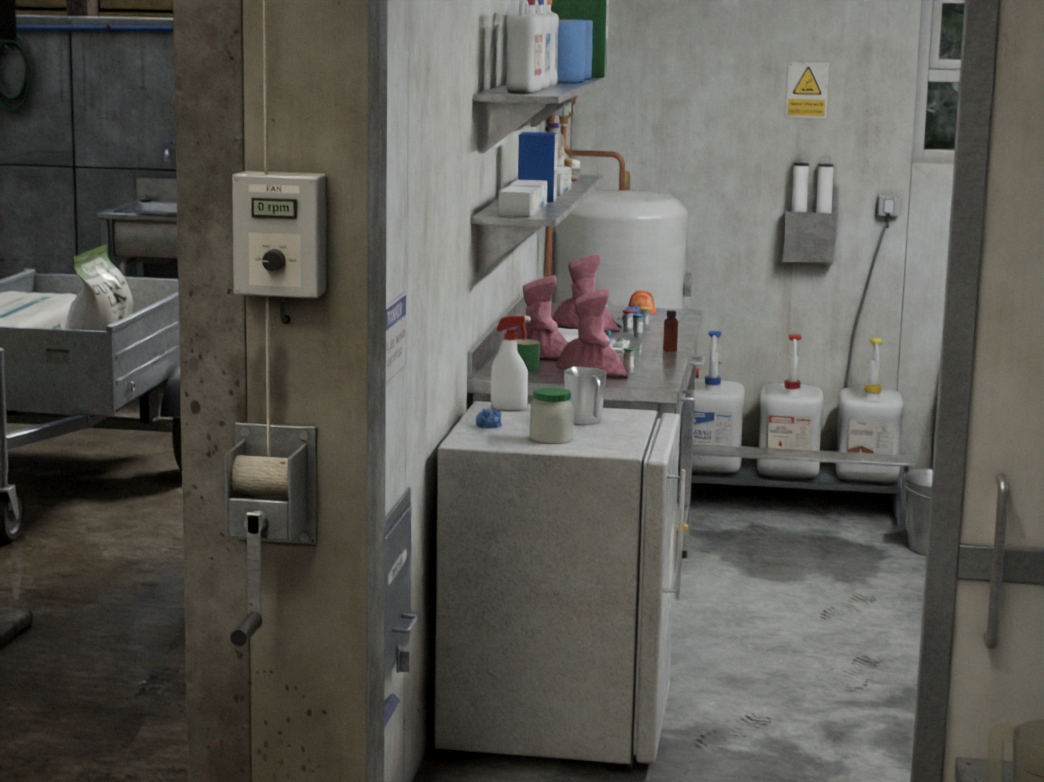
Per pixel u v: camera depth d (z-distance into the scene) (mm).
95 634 5696
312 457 3305
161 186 9794
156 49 9660
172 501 7173
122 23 9659
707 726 5076
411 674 4602
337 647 3382
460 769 4766
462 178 4967
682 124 7298
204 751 3468
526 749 4764
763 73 7209
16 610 5750
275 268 3157
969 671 3156
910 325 7326
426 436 4641
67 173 9876
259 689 3424
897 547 6758
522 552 4655
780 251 7343
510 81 5123
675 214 6603
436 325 4700
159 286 7985
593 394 4882
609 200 6568
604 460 4573
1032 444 3059
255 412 3312
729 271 7391
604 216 6526
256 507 3221
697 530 6924
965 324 3027
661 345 5758
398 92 4104
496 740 4772
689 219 7372
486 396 5220
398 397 4273
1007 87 2947
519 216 5146
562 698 4720
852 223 7277
